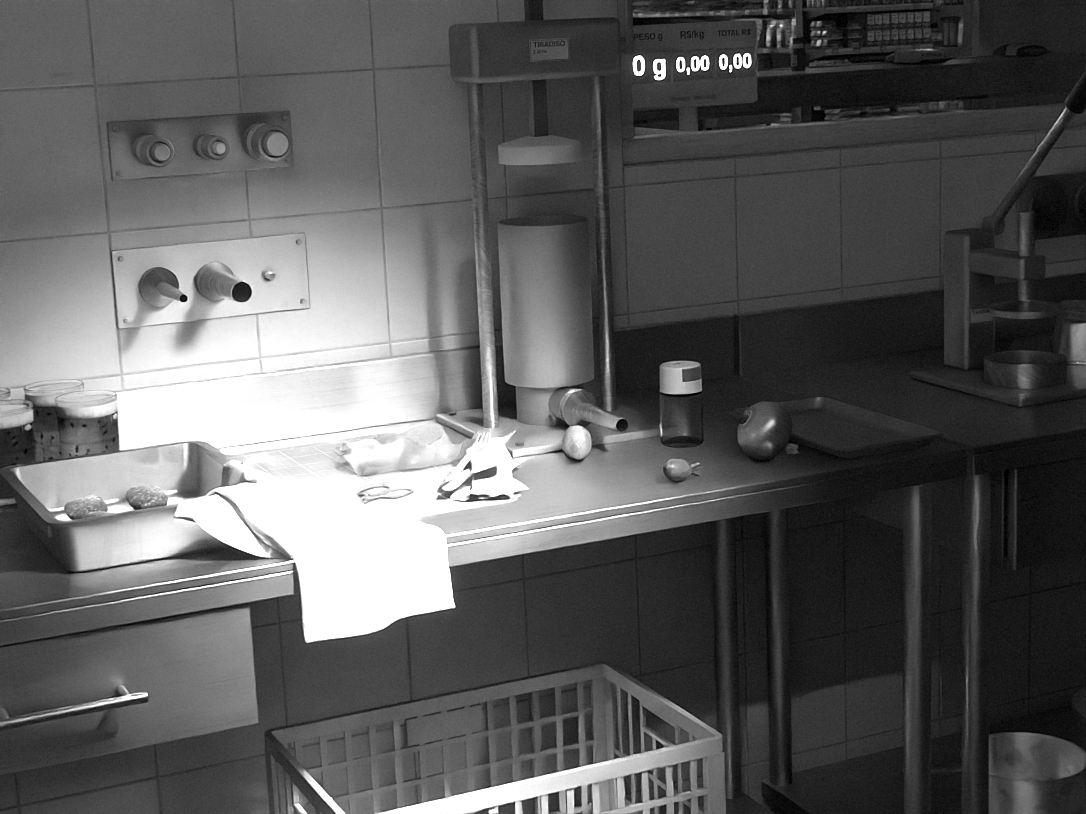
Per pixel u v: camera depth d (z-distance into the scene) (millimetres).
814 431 2640
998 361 2898
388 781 2922
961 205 3204
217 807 2807
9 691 2022
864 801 3096
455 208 2807
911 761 2617
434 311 2821
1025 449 2557
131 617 2058
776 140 3068
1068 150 3282
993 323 2945
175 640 2093
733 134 3032
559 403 2659
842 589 3234
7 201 2528
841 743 3291
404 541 2181
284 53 2656
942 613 3338
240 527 2140
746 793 3220
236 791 2816
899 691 3325
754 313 3043
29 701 2034
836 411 2738
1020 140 3234
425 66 2750
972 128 3231
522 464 2528
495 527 2232
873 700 3304
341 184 2725
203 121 2619
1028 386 2797
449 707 2789
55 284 2574
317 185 2710
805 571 3194
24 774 2672
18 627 2007
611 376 2765
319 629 2150
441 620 2914
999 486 2595
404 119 2749
